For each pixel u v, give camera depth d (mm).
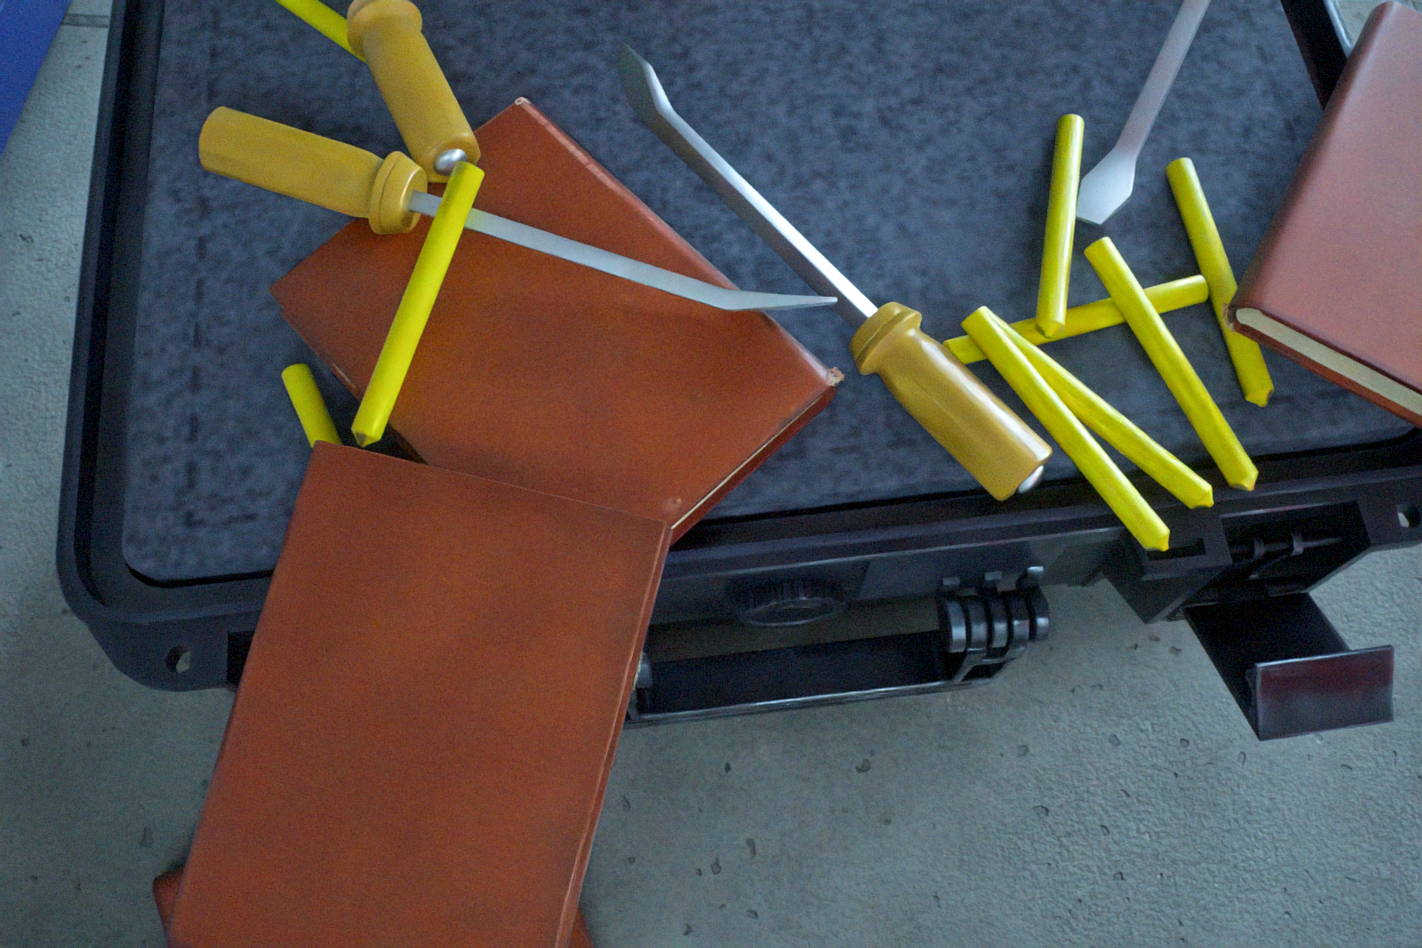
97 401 400
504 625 329
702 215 417
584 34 446
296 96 439
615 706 319
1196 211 402
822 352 397
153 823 484
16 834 483
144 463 388
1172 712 490
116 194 431
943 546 369
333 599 339
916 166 422
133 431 393
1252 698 362
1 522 532
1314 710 361
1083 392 371
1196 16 423
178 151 432
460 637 331
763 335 374
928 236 411
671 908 468
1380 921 458
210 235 419
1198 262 401
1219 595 410
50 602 518
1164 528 360
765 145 427
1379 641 498
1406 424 383
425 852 322
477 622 330
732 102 433
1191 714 490
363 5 394
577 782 318
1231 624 398
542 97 436
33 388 556
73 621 515
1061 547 382
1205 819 475
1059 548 383
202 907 330
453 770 324
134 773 491
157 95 442
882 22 445
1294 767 481
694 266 384
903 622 506
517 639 328
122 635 365
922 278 406
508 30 448
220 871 331
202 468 387
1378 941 456
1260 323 379
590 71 440
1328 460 385
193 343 403
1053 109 429
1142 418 385
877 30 444
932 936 462
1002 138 425
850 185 419
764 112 432
